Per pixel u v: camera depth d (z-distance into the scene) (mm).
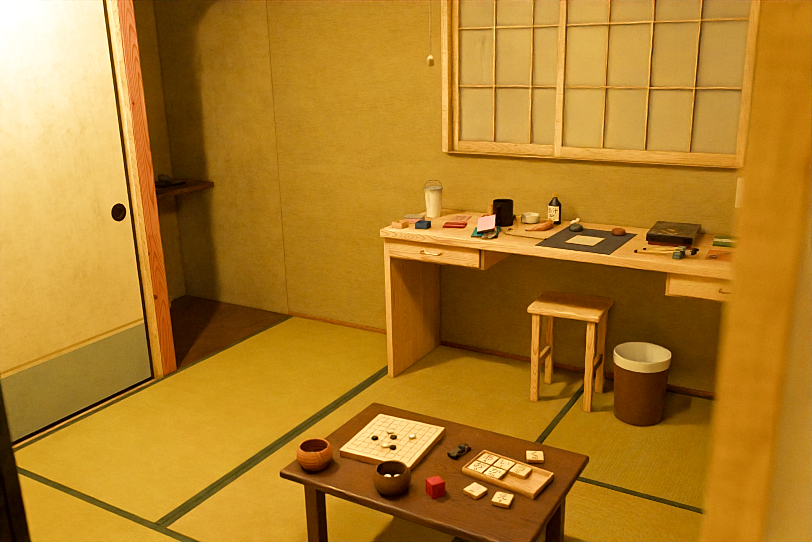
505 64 3390
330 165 3980
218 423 3144
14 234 2894
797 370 379
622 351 3147
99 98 3139
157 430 3098
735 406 394
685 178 3093
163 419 3189
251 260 4443
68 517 2531
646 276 3280
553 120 3345
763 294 372
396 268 3429
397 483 2002
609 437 2962
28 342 3002
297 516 2508
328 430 3066
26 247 2943
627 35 3064
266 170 4207
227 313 4450
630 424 3059
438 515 1940
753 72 350
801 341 375
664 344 3317
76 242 3132
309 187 4089
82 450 2955
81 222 3140
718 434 402
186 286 4789
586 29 3140
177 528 2459
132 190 3328
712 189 3051
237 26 4050
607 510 2502
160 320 3542
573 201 3359
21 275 2940
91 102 3109
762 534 404
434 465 2171
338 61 3789
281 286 4376
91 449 2961
